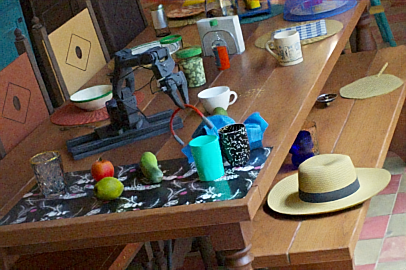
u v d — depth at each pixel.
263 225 3.484
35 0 6.913
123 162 3.322
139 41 4.699
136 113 3.434
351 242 3.245
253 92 3.675
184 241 4.045
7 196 3.276
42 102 4.164
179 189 3.011
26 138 3.772
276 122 3.344
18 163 3.540
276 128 3.295
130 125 3.431
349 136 4.036
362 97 4.390
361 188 3.551
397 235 4.292
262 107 3.507
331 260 3.241
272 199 3.602
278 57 3.901
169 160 3.242
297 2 4.403
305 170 3.514
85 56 4.539
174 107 3.718
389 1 7.627
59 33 4.378
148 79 4.114
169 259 3.559
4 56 6.496
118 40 4.873
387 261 4.112
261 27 4.451
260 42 4.223
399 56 4.793
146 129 3.473
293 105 3.456
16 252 3.246
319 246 3.256
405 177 4.789
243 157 3.044
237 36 4.138
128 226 2.925
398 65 4.680
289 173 3.837
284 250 3.285
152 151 3.355
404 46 4.913
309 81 3.647
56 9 7.171
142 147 3.411
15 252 3.246
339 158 3.546
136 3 5.164
